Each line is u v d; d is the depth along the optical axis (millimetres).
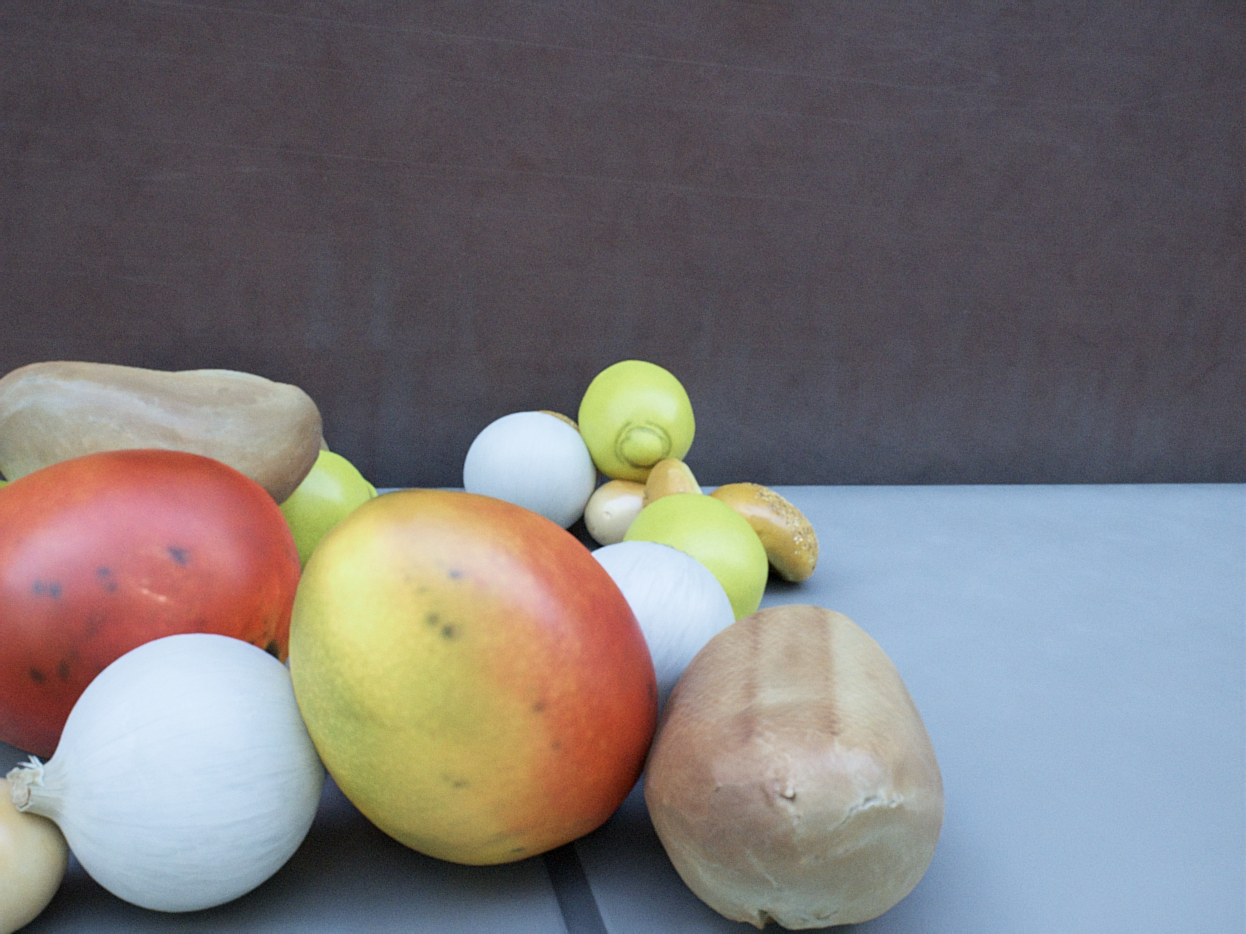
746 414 840
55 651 366
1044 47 821
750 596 541
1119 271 894
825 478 874
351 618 311
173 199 690
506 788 320
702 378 821
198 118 681
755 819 302
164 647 334
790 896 312
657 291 793
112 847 309
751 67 766
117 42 658
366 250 730
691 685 372
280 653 421
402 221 731
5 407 452
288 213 711
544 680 318
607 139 753
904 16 785
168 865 309
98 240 685
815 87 782
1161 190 883
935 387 878
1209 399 956
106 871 314
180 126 680
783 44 767
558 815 337
